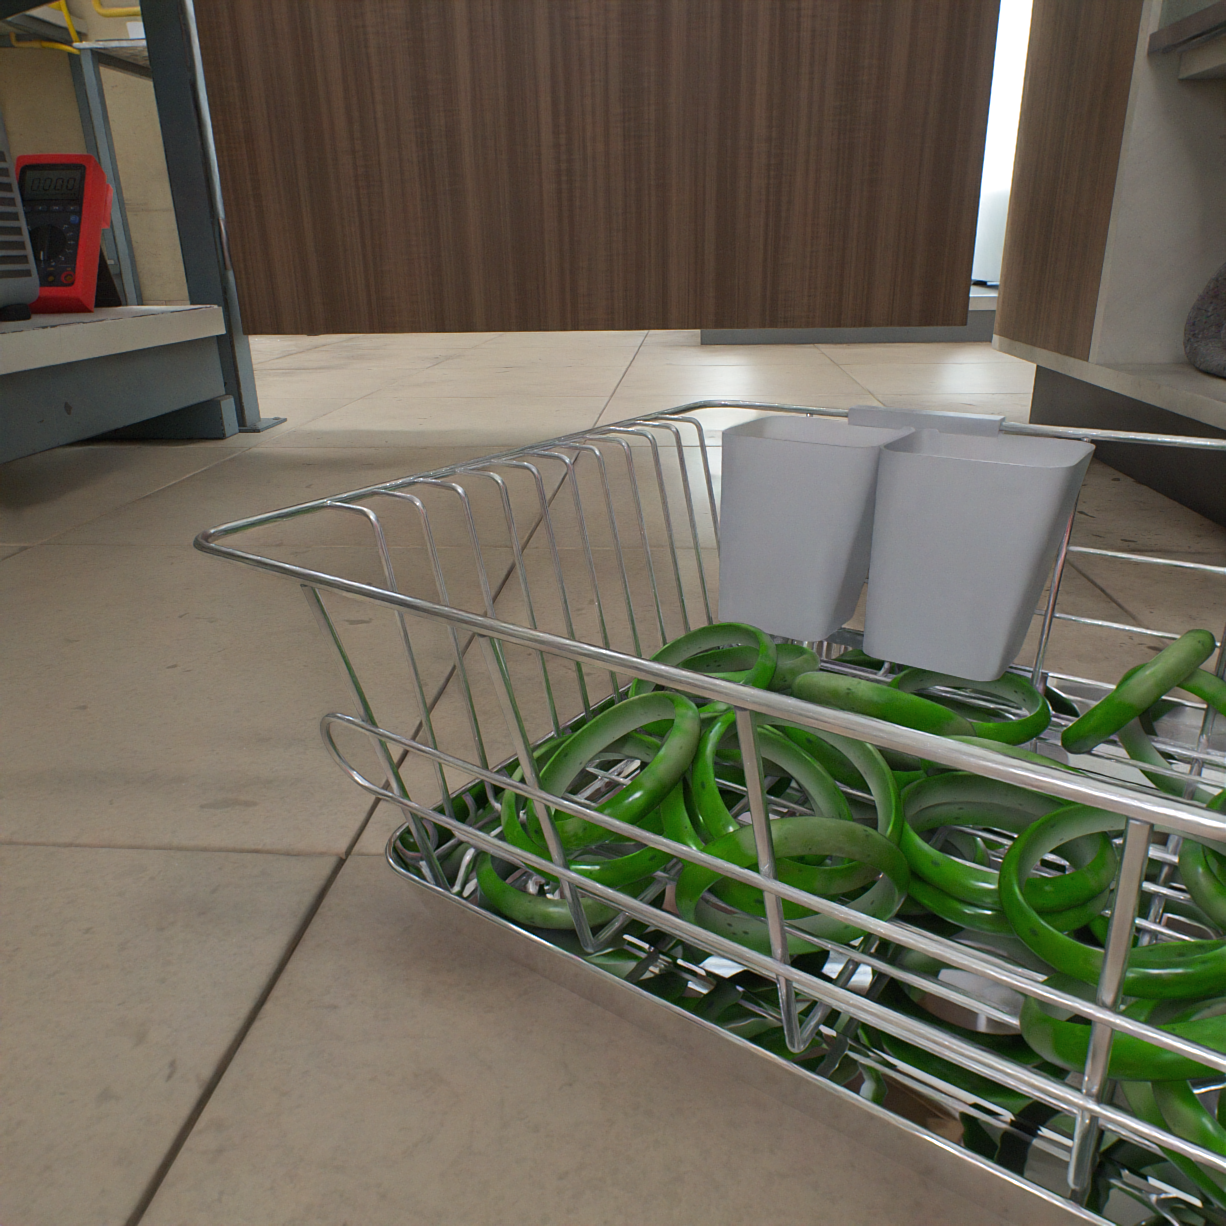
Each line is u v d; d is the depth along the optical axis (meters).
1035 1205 0.211
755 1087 0.262
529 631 0.214
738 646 0.467
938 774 0.331
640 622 0.591
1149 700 0.344
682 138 1.109
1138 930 0.318
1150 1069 0.206
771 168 1.113
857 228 1.128
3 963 0.315
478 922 0.303
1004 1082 0.240
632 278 1.168
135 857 0.369
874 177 1.107
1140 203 0.833
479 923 0.303
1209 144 0.813
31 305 1.038
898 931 0.194
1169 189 0.828
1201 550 0.706
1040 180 1.030
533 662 0.536
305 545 0.761
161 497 0.920
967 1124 0.249
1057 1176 0.235
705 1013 0.287
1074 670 0.513
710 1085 0.263
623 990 0.265
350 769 0.310
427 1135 0.250
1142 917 0.324
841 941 0.297
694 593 0.638
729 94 1.089
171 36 1.099
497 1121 0.254
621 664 0.199
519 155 1.129
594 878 0.305
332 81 1.117
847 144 1.097
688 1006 0.290
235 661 0.545
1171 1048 0.167
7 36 2.820
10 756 0.446
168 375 1.089
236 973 0.309
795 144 1.102
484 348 2.268
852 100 1.081
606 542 0.754
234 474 1.011
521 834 0.318
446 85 1.109
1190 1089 0.205
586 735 0.345
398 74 1.109
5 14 1.044
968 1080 0.262
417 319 1.206
